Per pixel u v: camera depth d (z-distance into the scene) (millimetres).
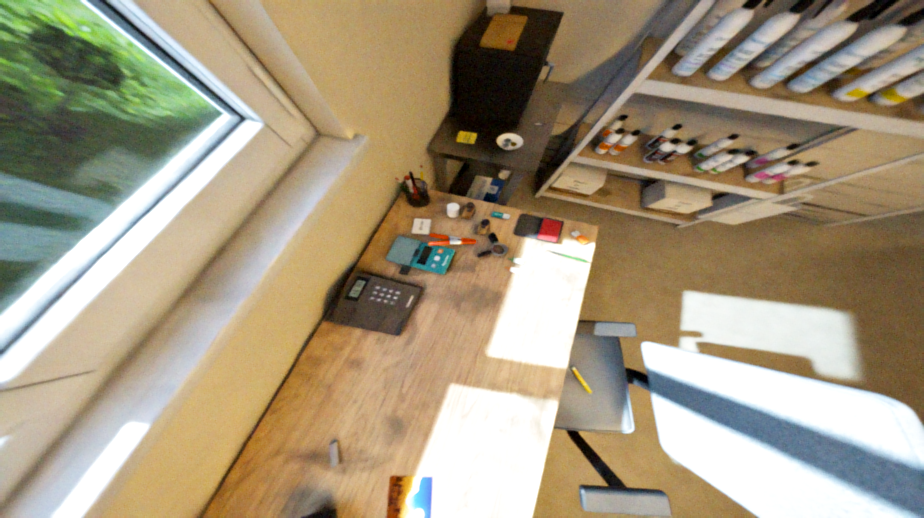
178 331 318
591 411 744
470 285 625
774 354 1215
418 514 459
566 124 1224
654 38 772
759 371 472
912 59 552
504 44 623
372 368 553
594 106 1072
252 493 472
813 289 1338
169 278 296
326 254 521
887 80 593
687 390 591
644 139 1125
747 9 545
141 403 288
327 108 369
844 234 1463
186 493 416
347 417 518
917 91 605
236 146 311
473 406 525
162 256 280
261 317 412
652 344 703
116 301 258
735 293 1331
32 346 222
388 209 740
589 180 1312
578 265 645
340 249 568
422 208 712
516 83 710
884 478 332
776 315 1286
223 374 384
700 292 1334
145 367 302
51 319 231
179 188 287
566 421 736
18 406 222
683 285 1349
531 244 668
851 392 367
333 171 416
